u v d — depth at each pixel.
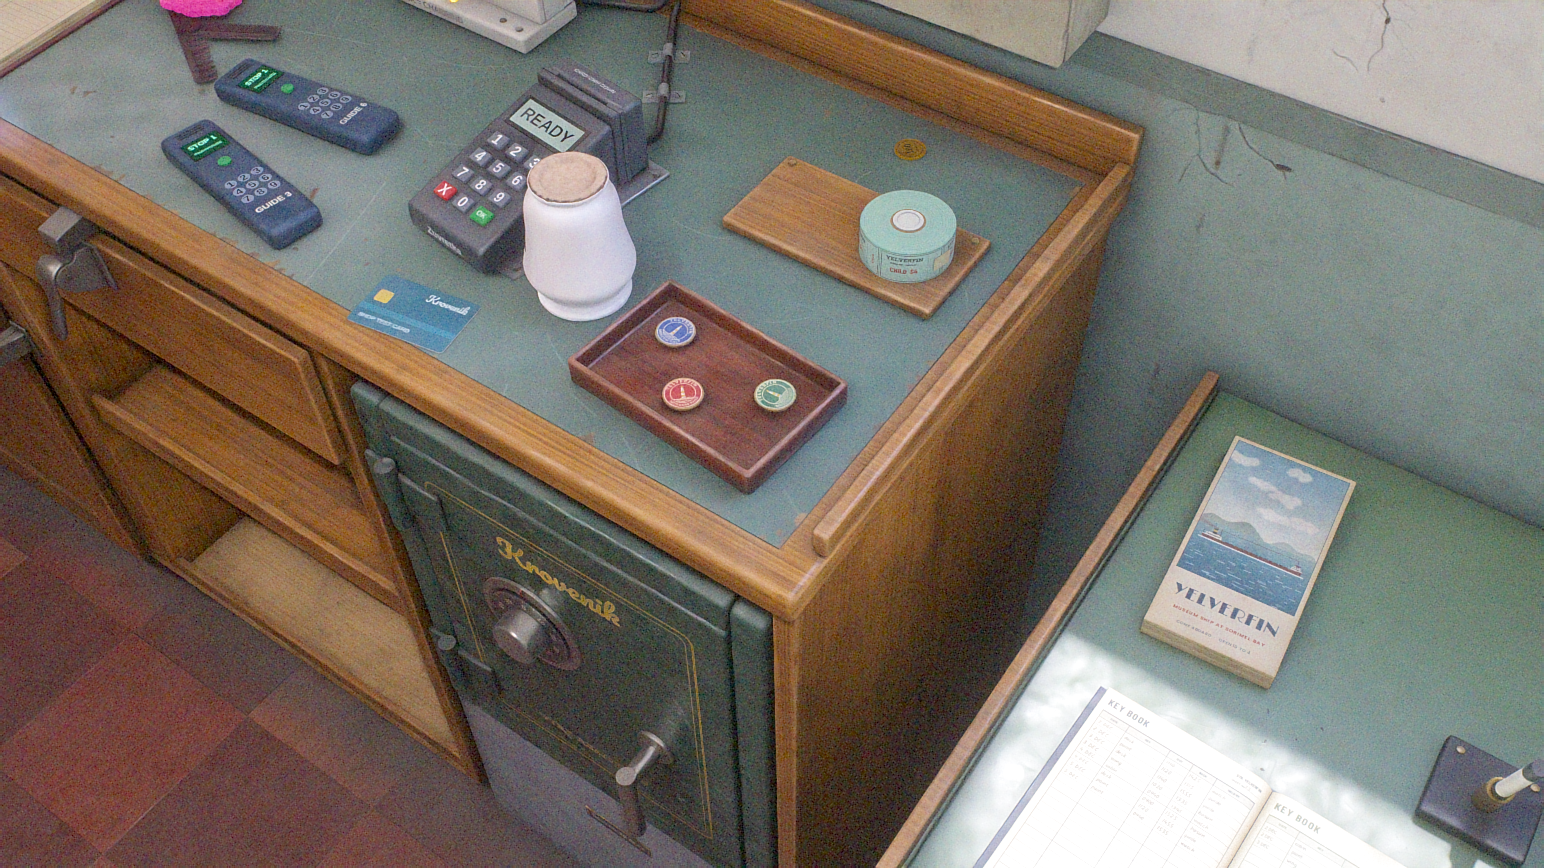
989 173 1.156
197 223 1.132
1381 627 1.080
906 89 1.213
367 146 1.173
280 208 1.110
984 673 1.607
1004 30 1.031
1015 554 1.461
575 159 1.005
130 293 1.246
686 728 1.203
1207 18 1.023
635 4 1.309
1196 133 1.091
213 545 1.917
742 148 1.182
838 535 0.909
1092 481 1.430
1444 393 1.113
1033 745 1.021
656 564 1.037
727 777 1.221
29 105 1.235
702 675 1.110
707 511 0.938
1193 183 1.122
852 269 1.070
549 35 1.287
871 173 1.158
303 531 1.506
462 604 1.333
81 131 1.211
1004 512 1.332
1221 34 1.024
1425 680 1.050
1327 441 1.200
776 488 0.948
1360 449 1.199
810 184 1.135
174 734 1.846
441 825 1.757
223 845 1.746
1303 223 1.087
